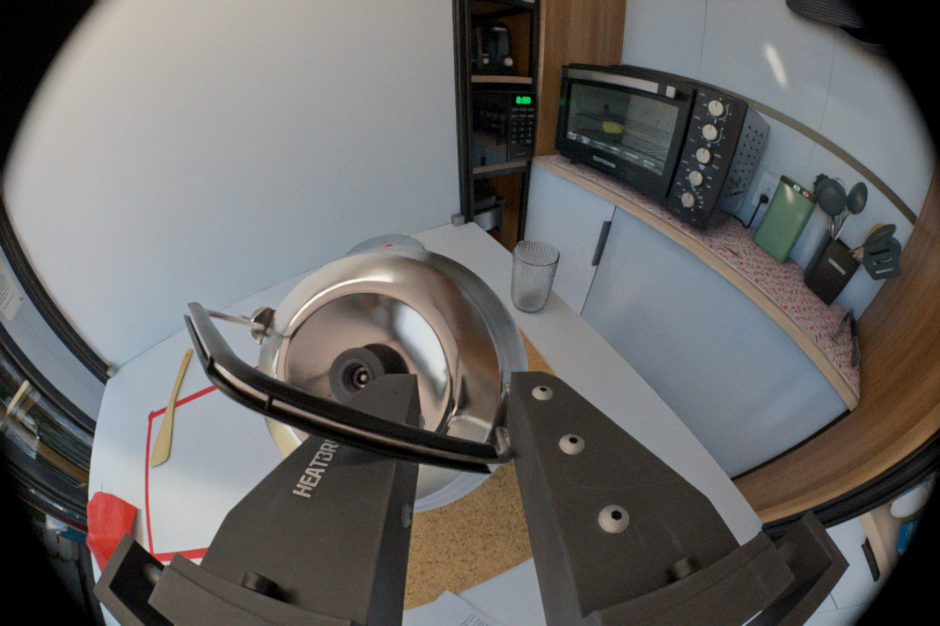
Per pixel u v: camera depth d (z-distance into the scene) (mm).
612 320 809
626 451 54
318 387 125
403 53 412
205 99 268
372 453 56
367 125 491
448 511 294
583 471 51
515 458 80
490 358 131
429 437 60
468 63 461
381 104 473
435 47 428
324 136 461
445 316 130
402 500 55
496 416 137
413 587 225
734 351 461
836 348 253
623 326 775
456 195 721
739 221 582
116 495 180
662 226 530
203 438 328
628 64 652
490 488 314
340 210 590
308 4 249
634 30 543
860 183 175
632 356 778
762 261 438
